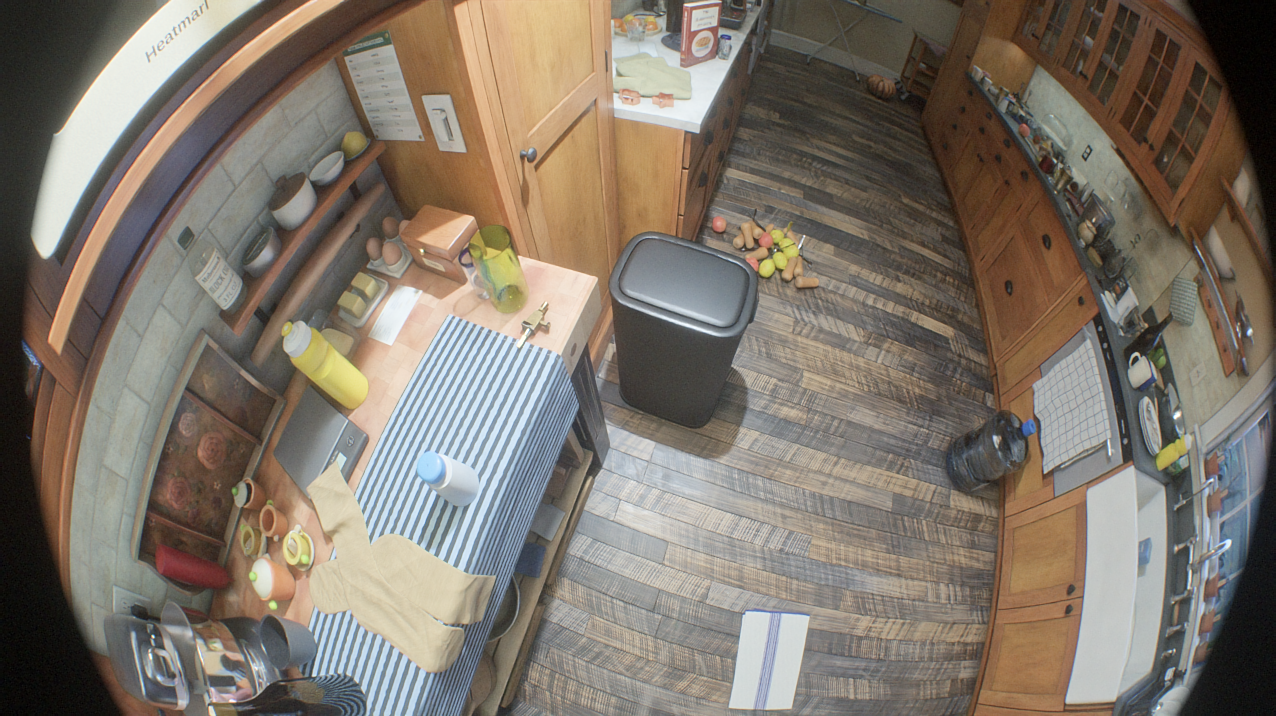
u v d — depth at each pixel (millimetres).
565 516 1175
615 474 1444
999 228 1661
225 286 356
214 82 108
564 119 804
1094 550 573
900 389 1627
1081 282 945
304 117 462
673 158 1133
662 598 1225
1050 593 723
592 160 1046
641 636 1156
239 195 380
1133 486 478
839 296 1881
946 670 978
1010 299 1515
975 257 1923
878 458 1469
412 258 738
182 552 253
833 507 1377
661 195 1269
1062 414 947
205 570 292
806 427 1541
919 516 1334
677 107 1049
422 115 560
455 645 443
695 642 1145
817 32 3467
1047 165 1193
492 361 630
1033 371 1237
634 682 1070
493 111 567
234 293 378
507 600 970
